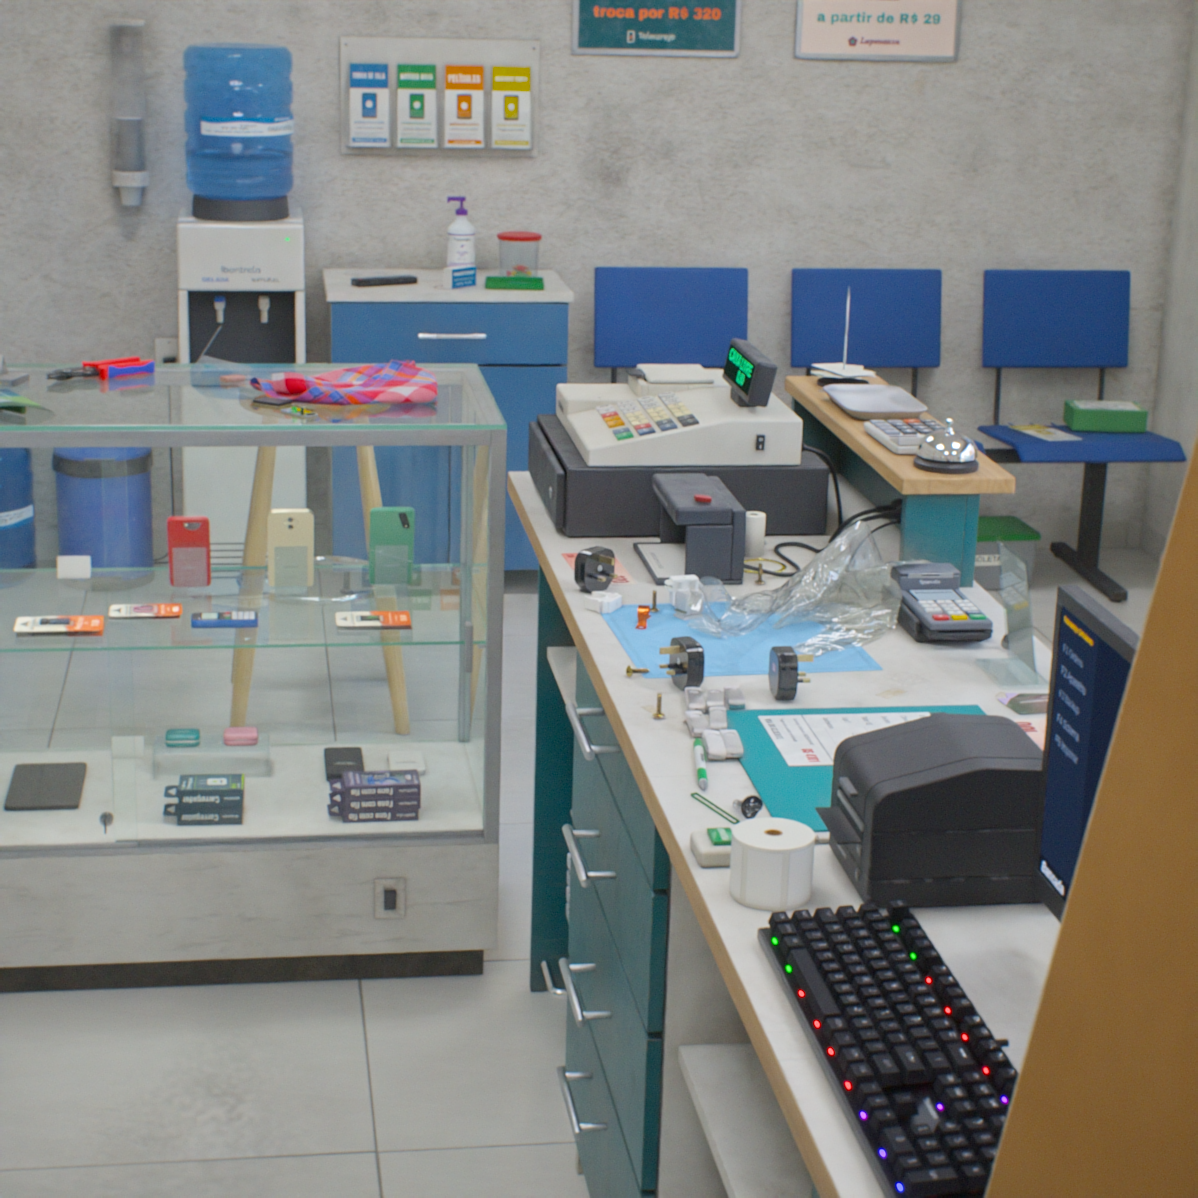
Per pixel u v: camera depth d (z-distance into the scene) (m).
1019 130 6.152
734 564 2.905
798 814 2.157
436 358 5.682
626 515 3.111
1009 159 6.171
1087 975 1.134
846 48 6.011
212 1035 3.547
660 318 6.040
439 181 5.966
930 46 6.041
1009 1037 1.738
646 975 2.457
